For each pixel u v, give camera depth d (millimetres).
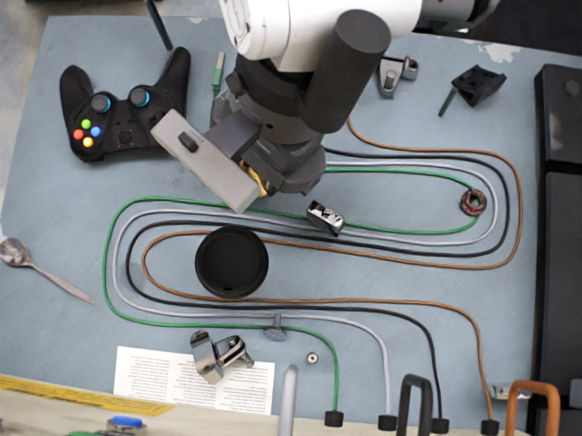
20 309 611
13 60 1470
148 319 606
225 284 504
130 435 366
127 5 1491
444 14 818
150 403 538
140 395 589
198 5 1483
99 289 613
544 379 543
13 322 608
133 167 640
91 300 609
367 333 597
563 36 1437
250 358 584
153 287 612
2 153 1415
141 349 599
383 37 329
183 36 672
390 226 619
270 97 410
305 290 608
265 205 627
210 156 422
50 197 636
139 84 661
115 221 626
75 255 622
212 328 602
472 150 630
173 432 405
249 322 603
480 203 618
